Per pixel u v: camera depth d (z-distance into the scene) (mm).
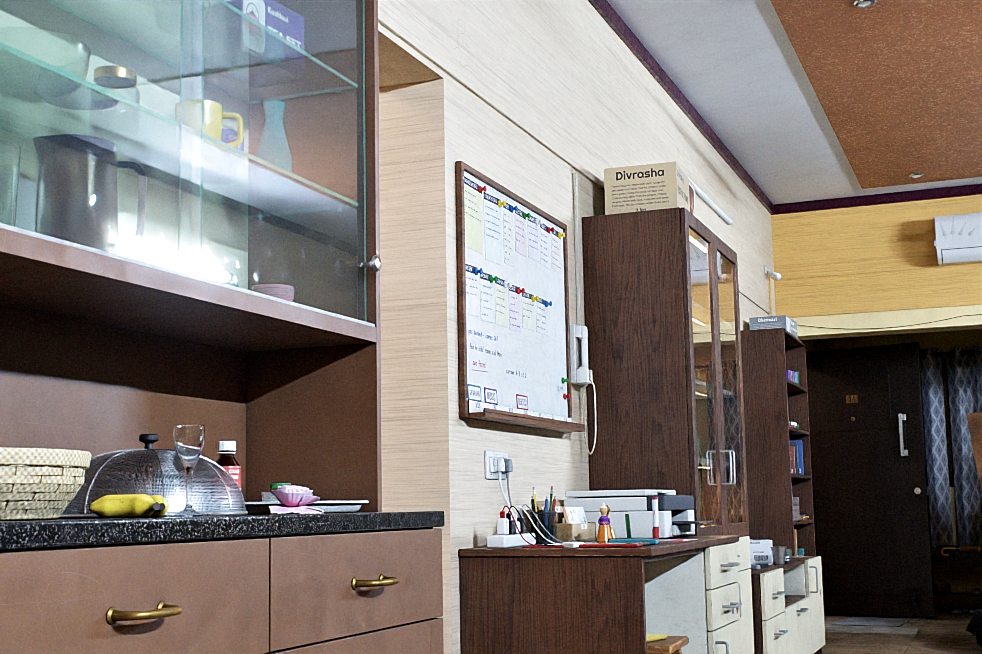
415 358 3707
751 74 6314
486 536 3853
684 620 4129
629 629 3447
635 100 5779
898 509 9537
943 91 6595
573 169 4895
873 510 9658
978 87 6541
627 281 4851
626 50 5689
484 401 3876
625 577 3467
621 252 4873
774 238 9085
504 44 4236
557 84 4736
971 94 6653
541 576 3554
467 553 3632
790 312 8987
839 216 8937
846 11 5490
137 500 1759
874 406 9720
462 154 3871
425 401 3681
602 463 4808
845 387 9880
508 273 4136
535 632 3542
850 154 7766
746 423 7472
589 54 5148
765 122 7119
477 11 4027
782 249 9056
